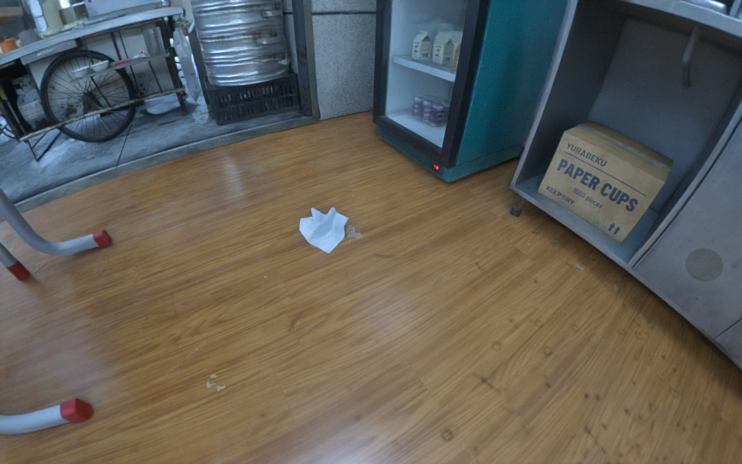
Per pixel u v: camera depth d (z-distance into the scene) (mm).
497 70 966
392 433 547
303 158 1450
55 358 597
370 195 1204
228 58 1566
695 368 567
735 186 407
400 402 597
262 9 1471
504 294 822
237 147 1556
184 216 1088
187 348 676
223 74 1640
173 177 1318
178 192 1218
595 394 572
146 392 576
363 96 1903
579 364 638
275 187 1245
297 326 743
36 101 1383
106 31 1327
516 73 1033
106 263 881
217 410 567
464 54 874
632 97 878
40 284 782
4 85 1259
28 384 523
